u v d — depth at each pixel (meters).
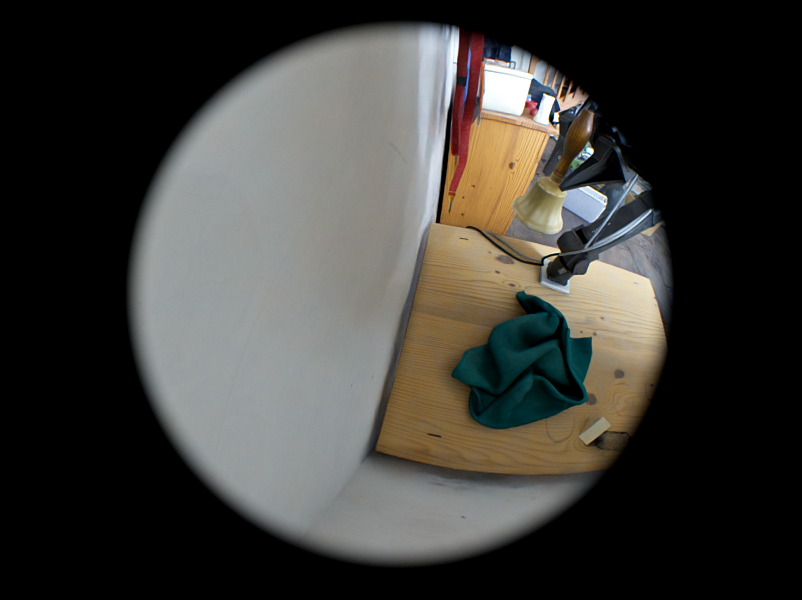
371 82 0.084
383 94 0.103
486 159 0.755
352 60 0.061
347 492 0.179
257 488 0.055
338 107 0.068
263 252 0.055
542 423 0.305
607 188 1.290
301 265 0.076
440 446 0.307
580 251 0.302
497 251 0.496
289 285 0.071
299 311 0.080
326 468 0.131
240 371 0.052
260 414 0.061
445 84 0.433
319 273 0.090
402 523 0.139
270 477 0.064
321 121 0.062
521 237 1.332
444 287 0.455
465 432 0.315
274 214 0.056
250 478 0.052
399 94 0.129
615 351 0.347
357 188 0.108
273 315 0.065
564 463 0.260
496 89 0.517
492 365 0.357
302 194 0.066
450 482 0.267
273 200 0.054
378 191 0.142
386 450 0.309
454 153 0.414
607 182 0.160
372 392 0.266
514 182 0.804
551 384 0.298
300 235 0.071
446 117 0.659
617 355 0.342
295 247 0.070
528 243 0.506
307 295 0.084
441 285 0.458
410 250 0.364
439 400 0.346
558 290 0.428
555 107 1.194
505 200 0.903
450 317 0.421
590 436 0.266
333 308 0.111
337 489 0.167
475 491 0.236
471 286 0.452
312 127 0.059
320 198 0.077
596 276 0.446
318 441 0.113
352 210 0.109
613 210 0.234
